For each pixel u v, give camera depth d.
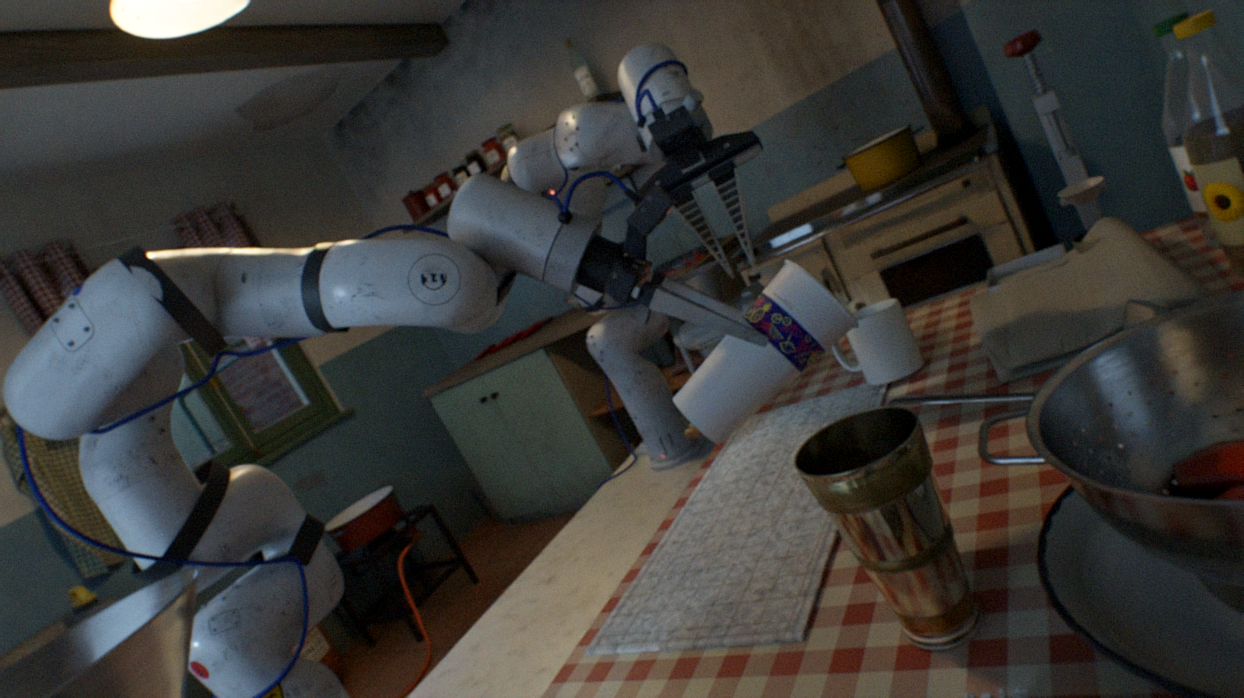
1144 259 0.769
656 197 0.609
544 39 3.161
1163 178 2.012
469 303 0.575
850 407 0.923
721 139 0.719
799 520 0.719
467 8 3.277
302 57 2.737
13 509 2.464
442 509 3.892
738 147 0.710
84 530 2.549
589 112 0.810
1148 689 0.374
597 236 0.637
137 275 0.556
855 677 0.489
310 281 0.585
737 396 0.615
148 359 0.575
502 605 1.132
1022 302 0.910
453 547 3.174
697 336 1.090
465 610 2.979
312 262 0.590
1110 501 0.360
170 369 0.680
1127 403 0.477
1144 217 2.071
